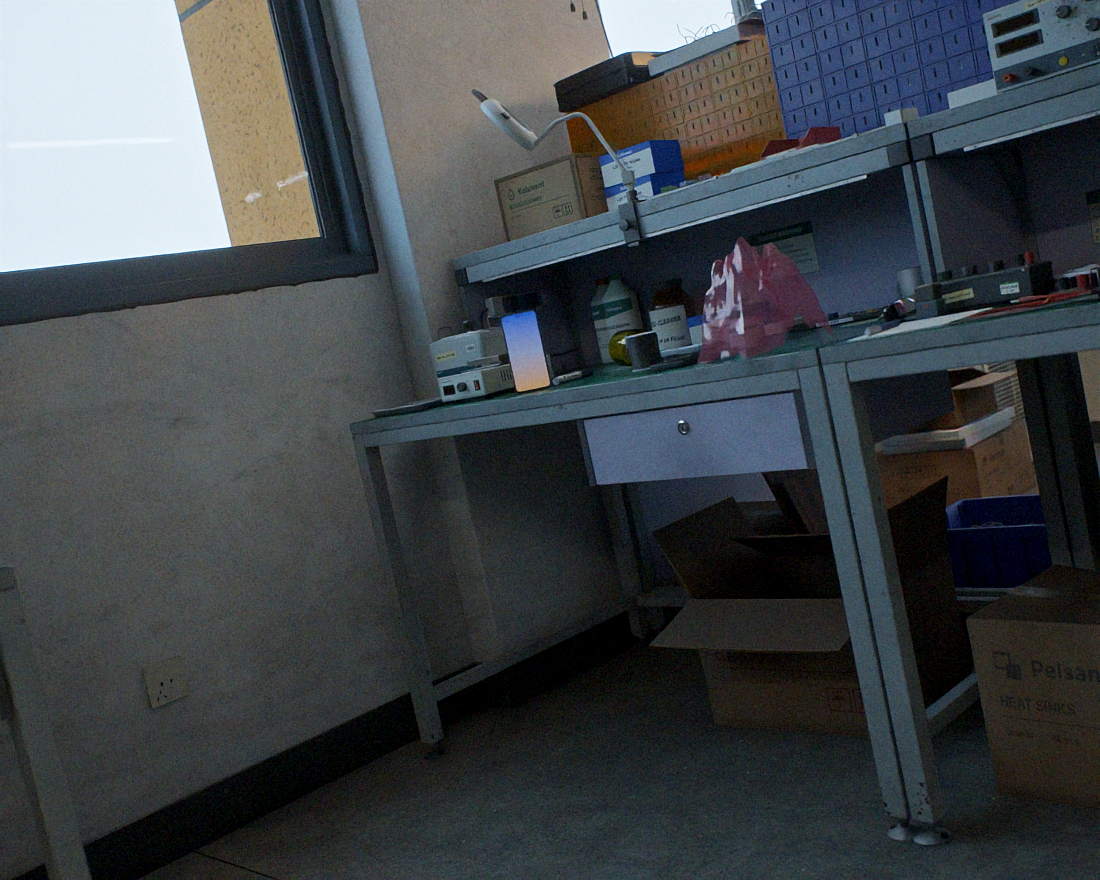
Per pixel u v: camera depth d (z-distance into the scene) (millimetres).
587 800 2317
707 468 2025
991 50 2019
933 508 2435
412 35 2985
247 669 2626
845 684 2344
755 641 2297
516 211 2935
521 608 3060
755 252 2767
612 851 2072
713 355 2146
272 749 2651
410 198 2931
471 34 3127
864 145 2145
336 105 2940
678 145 2791
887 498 4183
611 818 2210
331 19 2952
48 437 2370
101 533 2427
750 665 2486
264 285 2748
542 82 3298
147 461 2510
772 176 2289
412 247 2922
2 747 2256
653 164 2710
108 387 2466
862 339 1798
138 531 2482
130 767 2423
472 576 3013
